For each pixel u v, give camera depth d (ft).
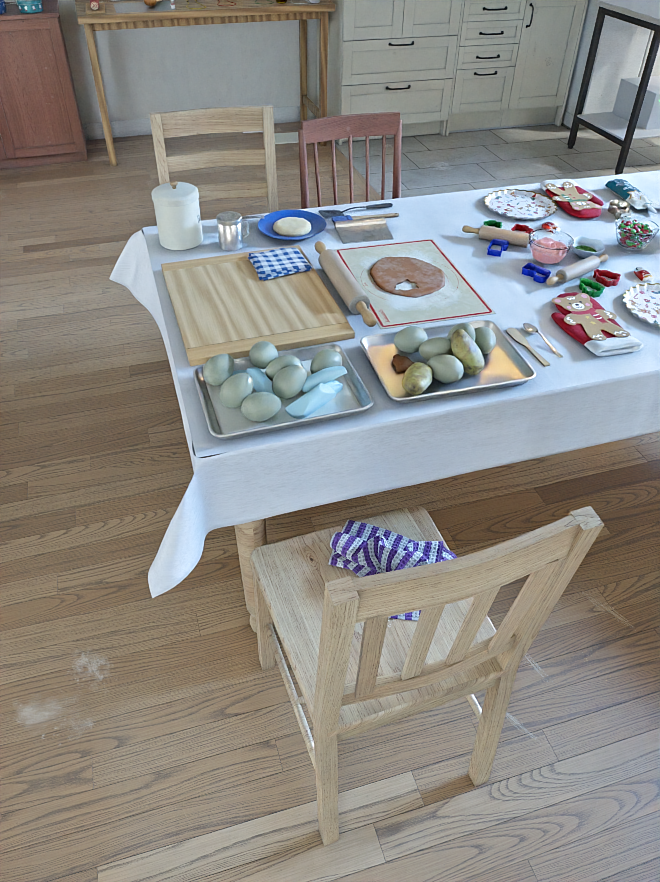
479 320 5.242
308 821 4.963
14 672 5.810
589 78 14.621
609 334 5.170
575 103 16.269
